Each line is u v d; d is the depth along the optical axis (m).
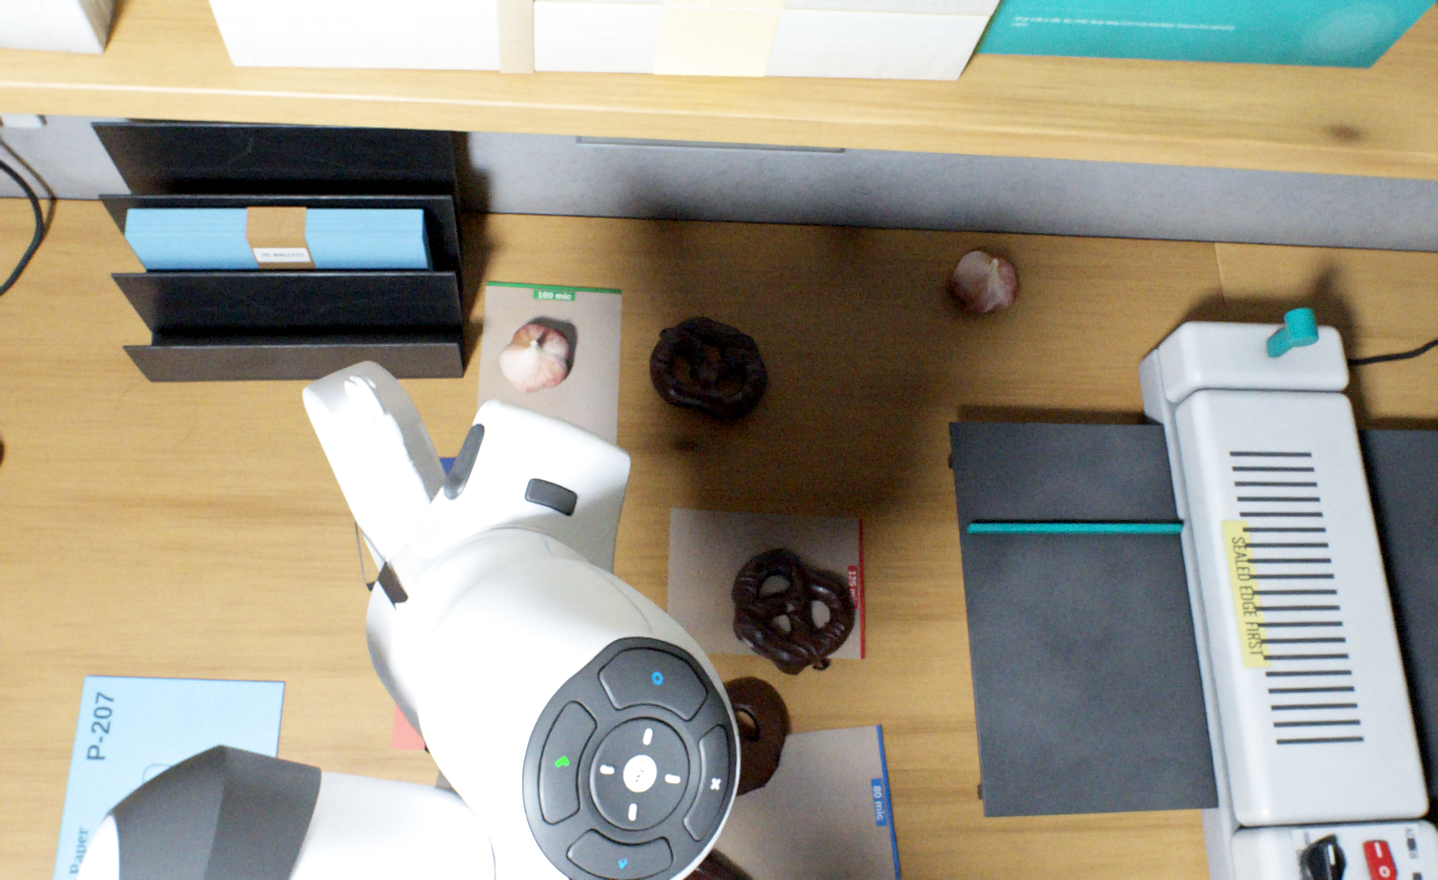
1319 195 1.078
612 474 0.512
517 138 0.961
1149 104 0.551
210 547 0.943
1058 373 1.088
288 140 0.885
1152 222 1.117
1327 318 1.144
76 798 0.870
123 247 1.013
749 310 1.068
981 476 0.997
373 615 0.487
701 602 0.979
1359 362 1.126
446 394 1.008
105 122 0.852
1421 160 0.568
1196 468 0.984
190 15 0.503
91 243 1.010
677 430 1.024
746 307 1.069
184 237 0.866
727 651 0.969
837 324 1.075
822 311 1.077
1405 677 0.990
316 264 0.917
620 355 1.039
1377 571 0.957
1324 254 1.168
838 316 1.077
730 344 1.041
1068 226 1.120
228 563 0.941
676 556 0.989
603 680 0.361
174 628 0.920
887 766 0.956
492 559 0.453
